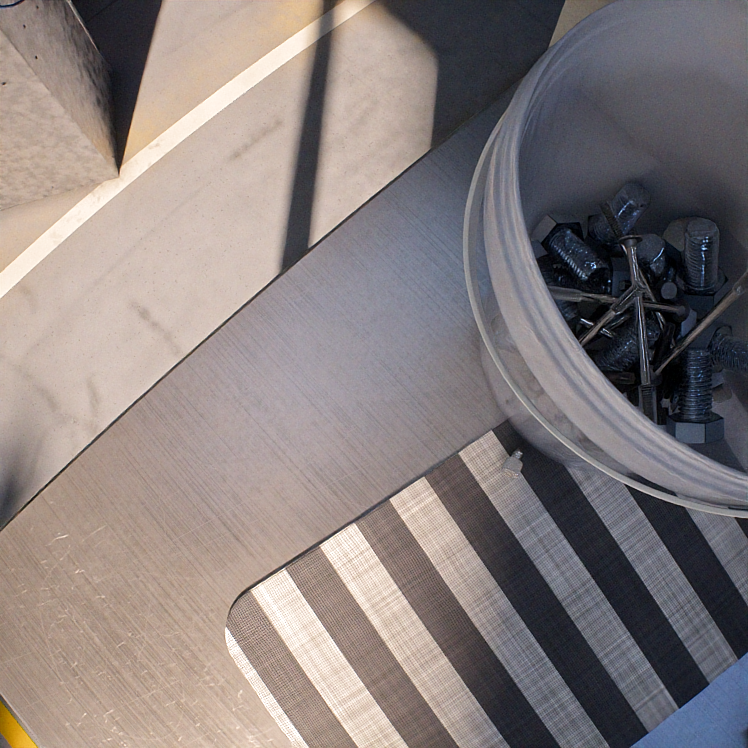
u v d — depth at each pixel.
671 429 0.337
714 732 0.345
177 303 1.275
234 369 0.386
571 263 0.347
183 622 0.359
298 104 1.357
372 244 0.400
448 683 0.351
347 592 0.361
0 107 0.992
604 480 0.372
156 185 1.323
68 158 1.203
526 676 0.352
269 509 0.371
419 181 0.408
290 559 0.366
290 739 0.345
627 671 0.352
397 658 0.354
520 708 0.348
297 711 0.348
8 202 1.294
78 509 0.370
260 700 0.351
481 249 0.399
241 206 1.313
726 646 0.353
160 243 1.299
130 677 0.352
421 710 0.348
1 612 0.358
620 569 0.363
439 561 0.364
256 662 0.353
